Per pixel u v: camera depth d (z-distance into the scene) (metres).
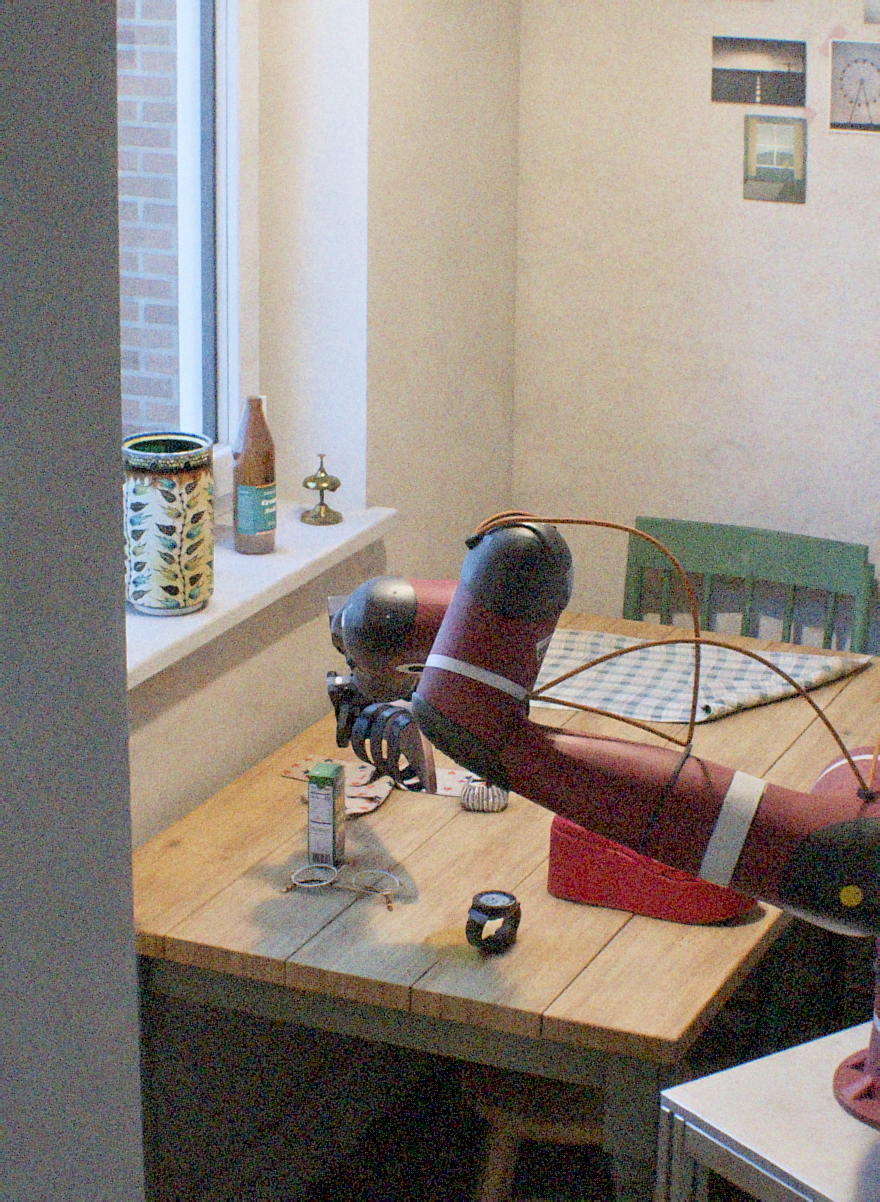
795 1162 2.748
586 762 2.620
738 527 4.343
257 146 3.898
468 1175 4.191
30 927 2.063
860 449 4.289
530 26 4.317
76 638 2.071
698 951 3.205
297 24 3.871
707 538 4.356
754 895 2.624
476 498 4.416
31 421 1.971
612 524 2.654
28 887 2.053
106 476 2.080
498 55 4.259
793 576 4.316
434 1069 4.521
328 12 3.847
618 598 4.527
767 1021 4.028
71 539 2.045
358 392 3.991
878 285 4.205
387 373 4.045
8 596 1.975
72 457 2.030
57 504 2.020
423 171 4.064
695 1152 2.862
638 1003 3.075
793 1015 4.263
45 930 2.084
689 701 3.999
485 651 2.644
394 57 3.920
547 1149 4.270
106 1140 2.215
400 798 3.641
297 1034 4.064
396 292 4.035
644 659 4.170
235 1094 3.898
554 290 4.424
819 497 4.338
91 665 2.097
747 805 2.602
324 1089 4.155
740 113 4.218
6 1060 2.054
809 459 4.328
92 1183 2.202
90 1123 2.186
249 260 3.925
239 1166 3.918
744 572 4.352
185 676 3.599
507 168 4.352
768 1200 2.770
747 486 4.382
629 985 3.119
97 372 2.046
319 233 3.947
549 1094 3.493
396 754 3.308
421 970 3.151
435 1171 4.201
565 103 4.329
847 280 4.223
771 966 4.003
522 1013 3.061
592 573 4.533
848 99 4.139
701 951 3.205
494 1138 3.486
